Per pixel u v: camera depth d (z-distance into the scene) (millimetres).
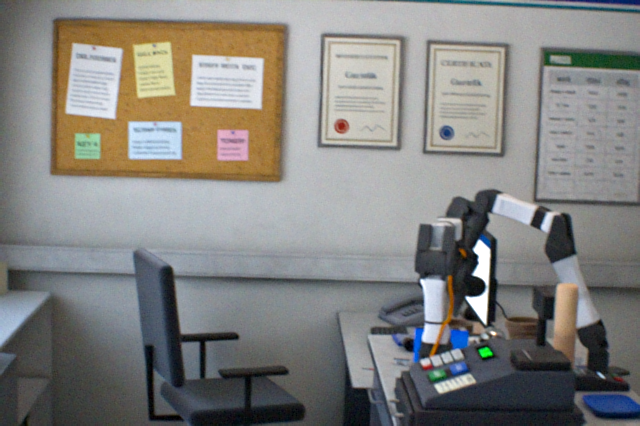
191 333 5207
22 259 5096
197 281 5180
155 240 5152
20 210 5119
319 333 5223
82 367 5212
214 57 5049
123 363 5215
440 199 5166
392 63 5074
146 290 4700
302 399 5258
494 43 5090
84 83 5047
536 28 5087
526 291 5227
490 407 2822
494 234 5192
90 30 5020
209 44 5043
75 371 5214
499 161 5153
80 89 5049
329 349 5234
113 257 5107
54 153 5074
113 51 5033
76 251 5099
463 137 5122
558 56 5090
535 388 2820
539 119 5122
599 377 3394
